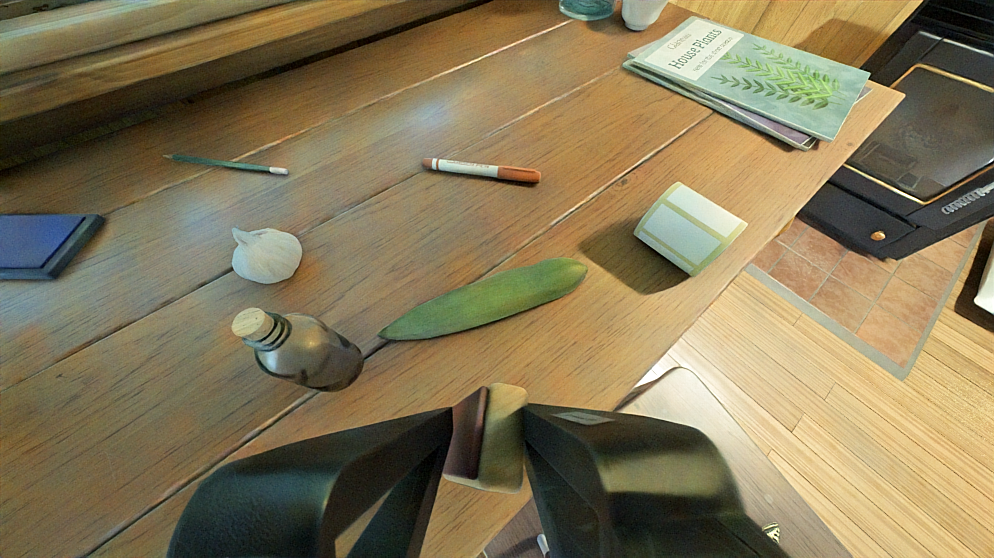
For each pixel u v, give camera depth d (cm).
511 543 40.6
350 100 41.6
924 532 77.1
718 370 96.7
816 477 82.7
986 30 75.9
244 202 32.4
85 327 25.5
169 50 33.1
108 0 38.1
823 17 138.6
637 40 50.4
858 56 137.3
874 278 112.3
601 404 22.7
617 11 55.8
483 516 19.4
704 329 103.4
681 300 27.0
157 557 18.4
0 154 35.0
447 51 48.3
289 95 42.1
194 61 34.8
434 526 19.2
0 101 28.6
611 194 33.3
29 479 20.3
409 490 8.2
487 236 30.4
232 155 36.0
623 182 34.2
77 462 20.7
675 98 42.3
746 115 38.8
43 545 18.6
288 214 31.6
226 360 24.2
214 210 31.8
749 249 29.8
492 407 9.5
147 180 33.9
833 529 77.3
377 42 49.6
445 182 34.0
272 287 27.4
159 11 32.4
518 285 23.2
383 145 37.1
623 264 28.8
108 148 36.5
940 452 85.8
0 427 21.8
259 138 37.6
